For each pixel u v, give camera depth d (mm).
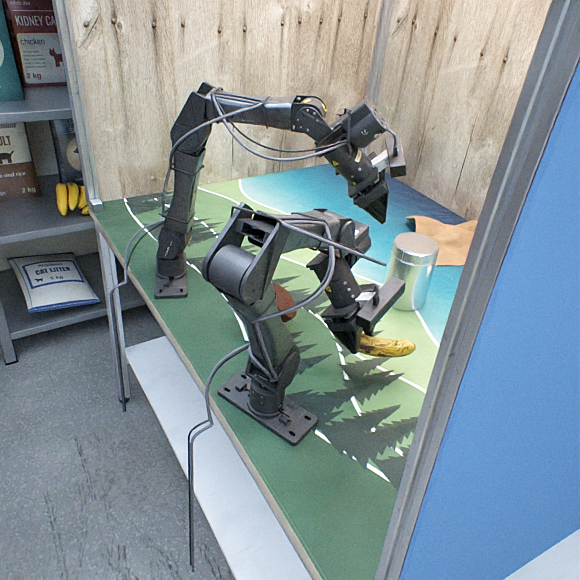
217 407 1048
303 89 1829
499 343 445
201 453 1650
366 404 1077
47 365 2224
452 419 480
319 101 1094
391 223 1695
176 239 1276
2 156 2058
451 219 1743
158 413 1761
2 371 2186
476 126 1636
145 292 1320
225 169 1832
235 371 1124
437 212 1776
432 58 1719
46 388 2127
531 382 517
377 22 1843
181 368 1928
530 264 403
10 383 2138
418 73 1779
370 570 821
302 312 1299
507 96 1531
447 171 1767
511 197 375
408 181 1927
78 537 1674
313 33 1746
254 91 1741
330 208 1750
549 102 339
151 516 1735
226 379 1104
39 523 1703
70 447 1920
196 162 1169
